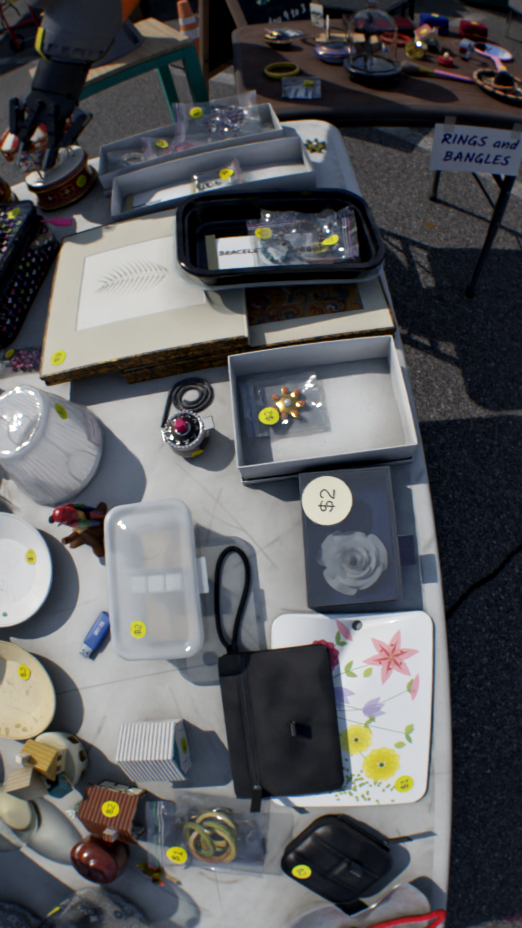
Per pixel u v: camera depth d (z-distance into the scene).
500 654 1.094
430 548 0.488
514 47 1.984
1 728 0.459
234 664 0.459
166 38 0.873
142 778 0.410
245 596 0.493
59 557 0.533
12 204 0.597
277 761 0.419
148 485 0.545
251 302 0.573
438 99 0.718
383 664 0.454
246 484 0.529
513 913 0.823
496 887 0.871
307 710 0.434
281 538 0.510
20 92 2.366
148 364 0.559
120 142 0.696
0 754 0.468
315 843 0.379
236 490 0.531
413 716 0.434
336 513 0.475
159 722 0.430
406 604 0.474
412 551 0.453
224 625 0.491
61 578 0.526
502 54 0.773
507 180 0.921
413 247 1.480
